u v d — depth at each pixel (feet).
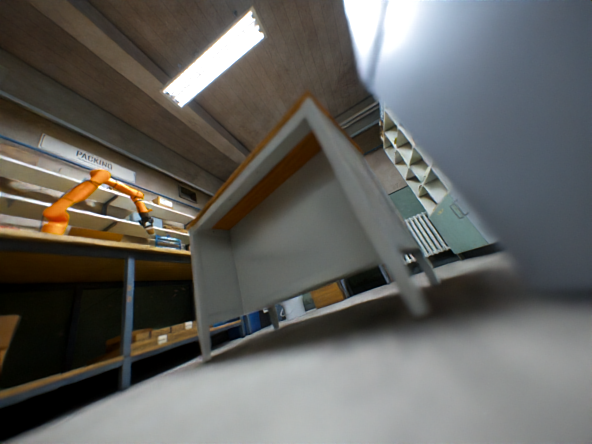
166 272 6.575
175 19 6.812
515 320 0.917
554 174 0.768
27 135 5.809
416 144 1.434
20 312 4.338
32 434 2.345
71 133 6.904
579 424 0.383
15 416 3.749
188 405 1.361
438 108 1.156
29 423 3.551
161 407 1.550
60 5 5.264
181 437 0.917
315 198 3.528
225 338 8.717
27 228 4.981
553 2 0.629
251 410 0.943
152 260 4.987
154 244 7.786
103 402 2.934
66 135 6.735
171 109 8.387
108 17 6.323
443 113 1.136
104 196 6.411
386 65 1.445
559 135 0.718
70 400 4.381
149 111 9.103
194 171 12.215
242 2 6.949
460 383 0.619
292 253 3.719
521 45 0.732
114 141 8.250
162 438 0.978
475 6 0.823
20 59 6.529
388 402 0.649
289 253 3.769
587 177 0.688
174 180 10.336
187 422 1.070
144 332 4.755
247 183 3.721
